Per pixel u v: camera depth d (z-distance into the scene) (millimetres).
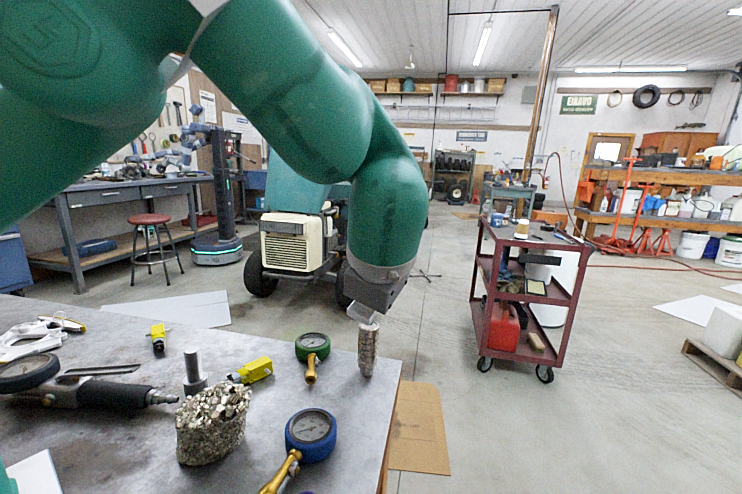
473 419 1571
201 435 329
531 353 1867
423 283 3257
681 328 2564
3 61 156
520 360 1802
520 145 9291
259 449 362
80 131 264
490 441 1451
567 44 6685
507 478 1285
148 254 3104
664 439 1503
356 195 282
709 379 1951
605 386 1848
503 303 1921
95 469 331
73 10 159
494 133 9353
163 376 471
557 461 1368
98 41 167
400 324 2436
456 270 3684
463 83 8920
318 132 228
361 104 251
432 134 9721
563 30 5998
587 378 1911
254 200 6283
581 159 9055
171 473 331
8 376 400
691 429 1568
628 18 5402
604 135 8770
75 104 175
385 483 544
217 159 3300
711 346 2053
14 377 388
